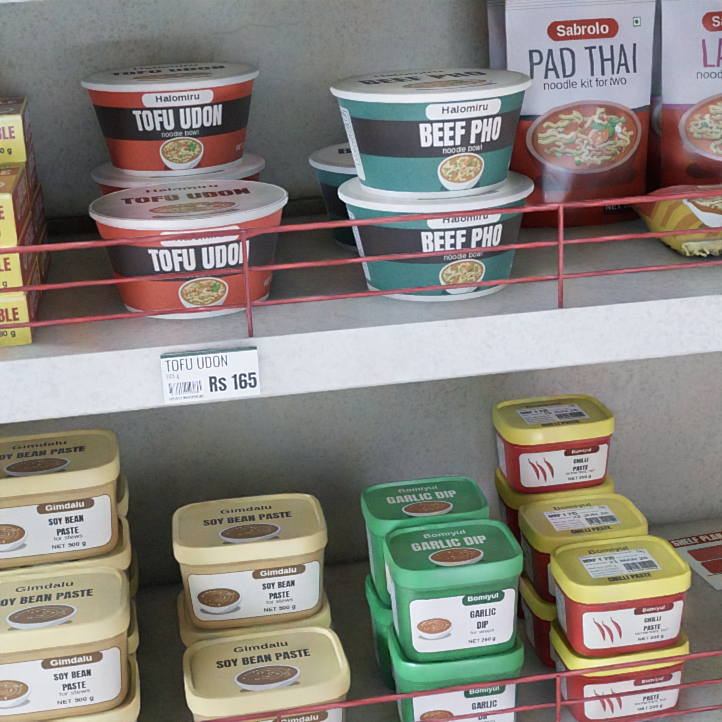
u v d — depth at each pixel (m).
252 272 0.889
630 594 0.978
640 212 1.046
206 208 0.880
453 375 0.851
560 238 0.854
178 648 1.154
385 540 0.989
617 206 1.093
